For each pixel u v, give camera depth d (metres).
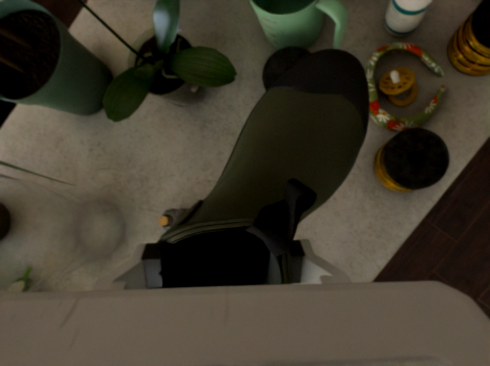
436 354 0.119
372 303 0.140
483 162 1.240
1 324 0.127
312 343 0.122
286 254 0.172
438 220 1.258
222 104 0.658
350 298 0.142
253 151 0.277
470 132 0.575
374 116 0.579
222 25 0.666
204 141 0.661
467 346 0.122
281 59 0.552
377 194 0.597
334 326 0.129
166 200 0.669
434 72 0.584
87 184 0.702
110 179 0.693
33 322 0.128
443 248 1.250
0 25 0.506
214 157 0.656
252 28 0.655
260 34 0.651
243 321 0.130
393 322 0.131
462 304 0.140
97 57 0.674
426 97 0.591
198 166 0.661
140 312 0.133
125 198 0.685
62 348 0.118
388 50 0.572
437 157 0.501
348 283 0.151
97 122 0.705
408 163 0.508
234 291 0.144
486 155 1.240
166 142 0.675
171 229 0.188
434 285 0.150
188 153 0.666
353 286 0.149
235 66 0.657
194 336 0.124
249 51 0.654
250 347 0.120
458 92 0.582
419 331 0.128
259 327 0.128
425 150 0.504
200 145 0.662
